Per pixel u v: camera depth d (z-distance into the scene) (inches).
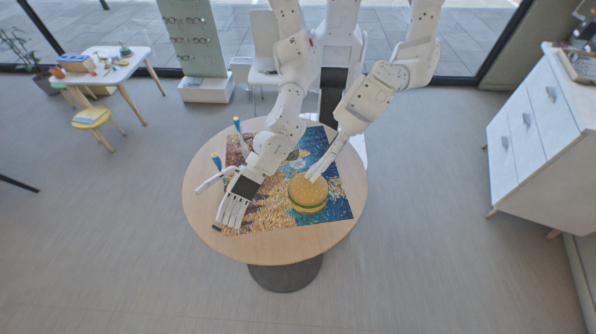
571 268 53.29
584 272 50.67
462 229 59.46
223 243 26.50
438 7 28.24
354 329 46.32
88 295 50.24
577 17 72.73
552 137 44.55
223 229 27.50
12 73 108.01
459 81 98.83
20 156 75.55
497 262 54.33
